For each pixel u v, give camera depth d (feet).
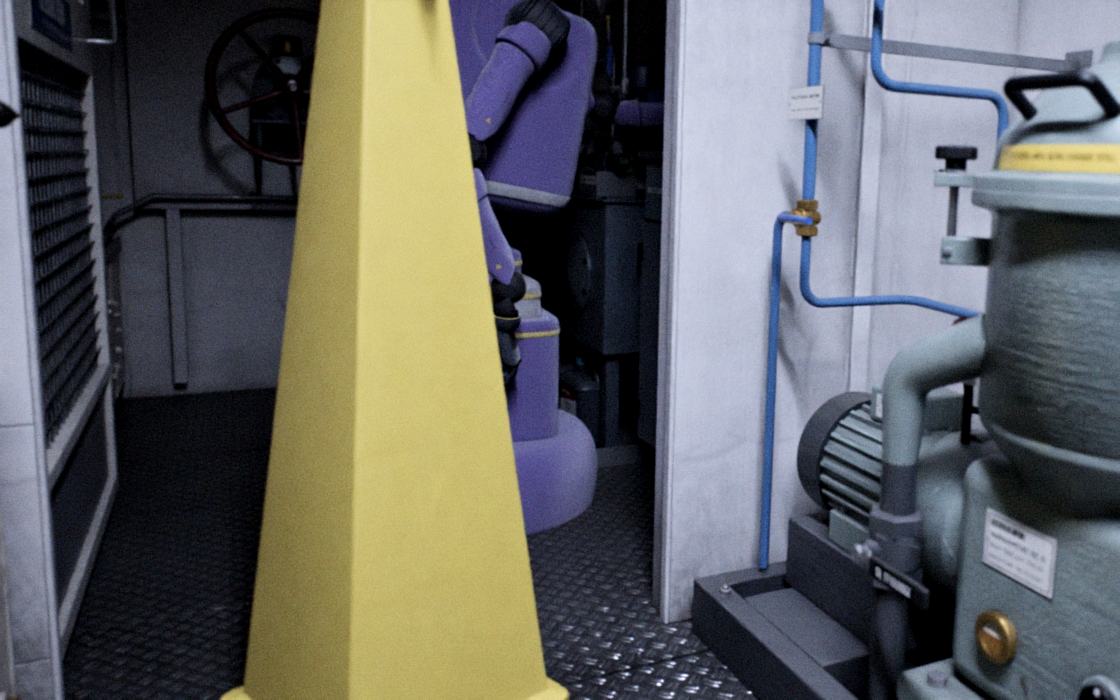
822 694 4.245
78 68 6.008
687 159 5.141
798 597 5.194
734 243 5.353
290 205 10.258
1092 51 5.593
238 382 10.495
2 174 3.750
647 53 11.480
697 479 5.463
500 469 3.694
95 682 4.714
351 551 3.251
